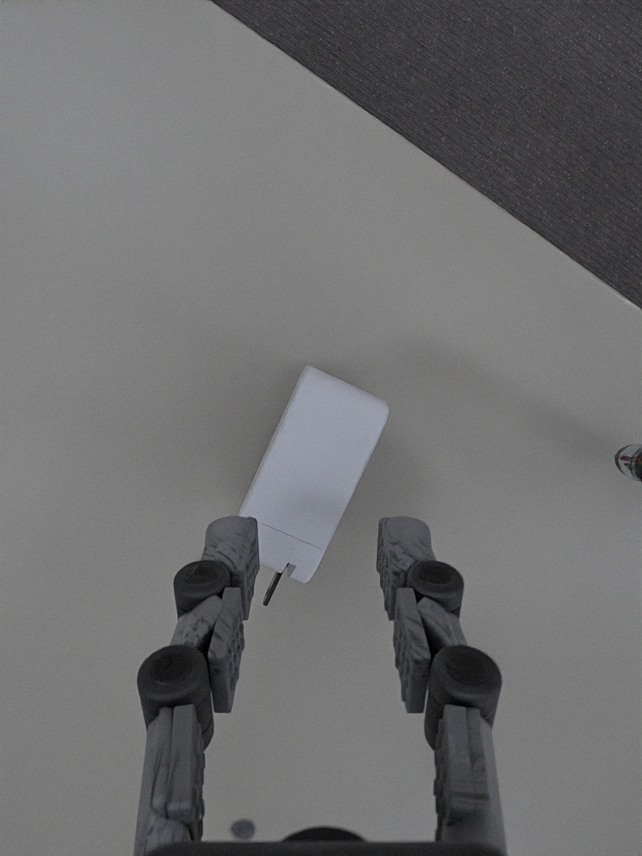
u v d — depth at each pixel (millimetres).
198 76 220
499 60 929
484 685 98
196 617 115
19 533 236
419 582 123
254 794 253
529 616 249
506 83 933
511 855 262
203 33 218
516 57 930
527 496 244
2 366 228
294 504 168
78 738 246
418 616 115
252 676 247
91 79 218
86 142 220
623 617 252
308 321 232
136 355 230
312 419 164
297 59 915
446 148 940
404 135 935
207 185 224
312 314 231
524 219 958
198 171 223
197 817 85
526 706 254
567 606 250
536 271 233
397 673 250
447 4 916
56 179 221
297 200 226
